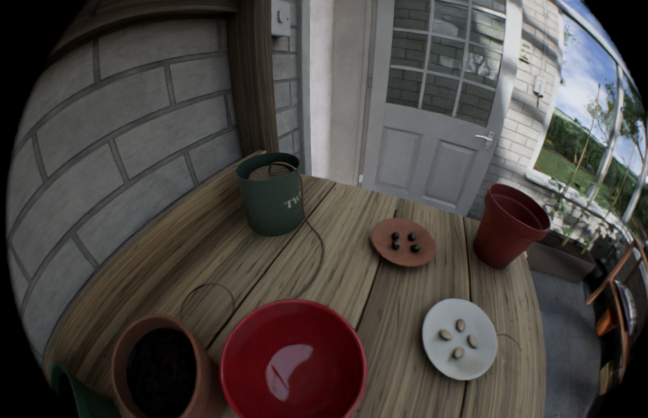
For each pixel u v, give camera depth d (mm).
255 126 360
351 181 1781
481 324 187
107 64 107
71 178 116
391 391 151
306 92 545
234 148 393
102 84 116
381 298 231
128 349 96
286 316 164
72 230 127
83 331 101
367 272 260
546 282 1121
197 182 331
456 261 272
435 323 197
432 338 185
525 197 246
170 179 275
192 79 246
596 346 523
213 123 322
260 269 257
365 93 1284
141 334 112
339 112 1452
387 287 242
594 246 1038
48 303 73
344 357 156
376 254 283
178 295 213
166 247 230
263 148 385
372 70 1177
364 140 1513
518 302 210
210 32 228
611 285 587
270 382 147
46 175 74
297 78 507
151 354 101
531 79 801
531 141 1040
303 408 132
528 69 773
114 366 74
